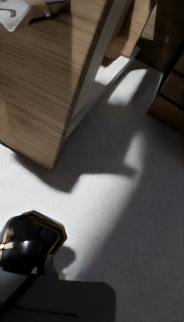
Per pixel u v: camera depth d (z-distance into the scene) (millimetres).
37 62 256
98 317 119
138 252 371
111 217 399
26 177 394
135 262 357
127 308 299
